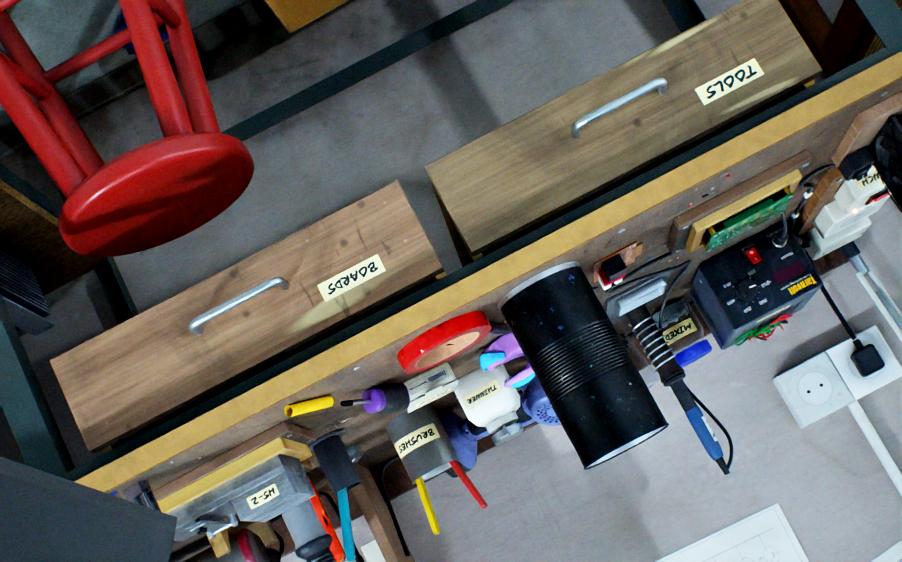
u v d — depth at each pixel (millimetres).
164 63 1547
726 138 1405
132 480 1335
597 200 1404
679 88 1401
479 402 1678
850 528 1974
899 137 1408
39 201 1878
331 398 1403
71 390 1394
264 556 1758
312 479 1868
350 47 2235
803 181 1572
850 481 1990
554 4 2214
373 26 2239
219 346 1389
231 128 2169
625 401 1324
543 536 2018
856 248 1970
